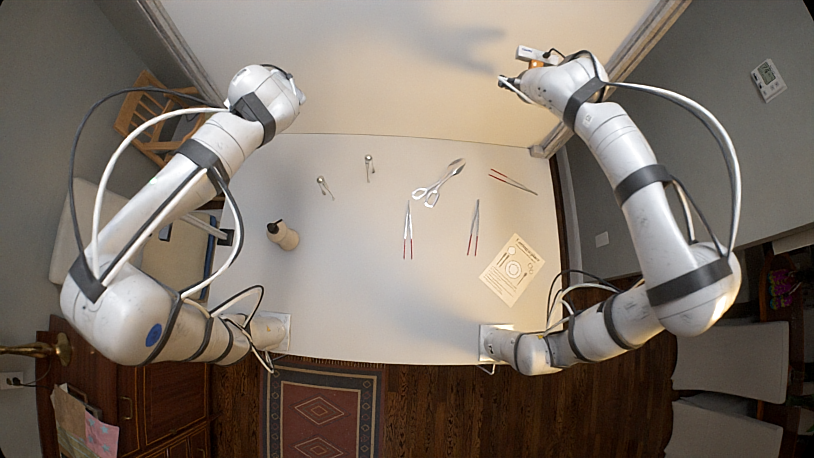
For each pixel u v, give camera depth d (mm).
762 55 434
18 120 506
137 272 217
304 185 997
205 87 716
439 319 894
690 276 206
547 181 1043
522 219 996
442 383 1564
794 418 733
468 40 626
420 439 1465
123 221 218
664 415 1483
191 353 319
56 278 691
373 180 1012
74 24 638
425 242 960
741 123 583
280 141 1043
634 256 1189
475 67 712
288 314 865
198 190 271
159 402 918
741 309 1355
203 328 341
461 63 703
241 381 1503
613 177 302
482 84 773
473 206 1001
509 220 993
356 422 1476
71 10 592
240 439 1395
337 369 1558
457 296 916
